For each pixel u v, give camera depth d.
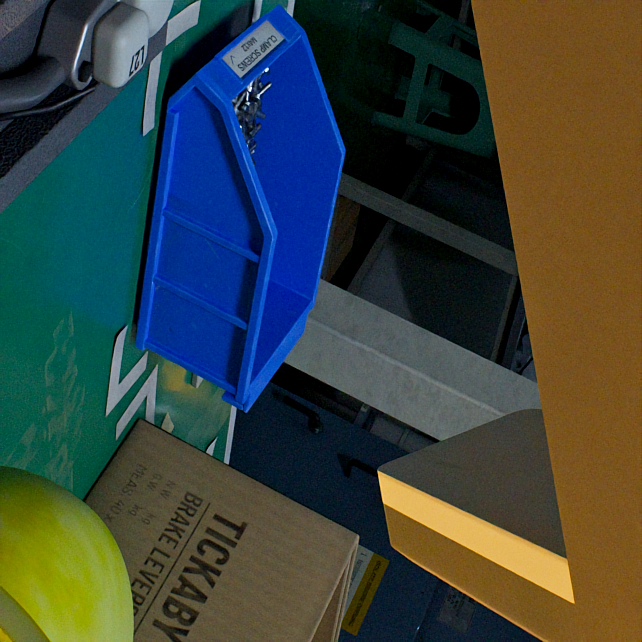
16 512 0.508
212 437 0.976
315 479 3.122
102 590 0.517
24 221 0.575
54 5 0.517
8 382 0.609
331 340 0.843
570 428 0.073
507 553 0.109
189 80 0.671
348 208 4.356
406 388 0.834
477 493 0.120
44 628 0.486
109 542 0.540
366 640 2.813
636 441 0.067
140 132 0.670
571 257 0.070
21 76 0.498
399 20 4.736
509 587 0.109
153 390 0.811
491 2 0.072
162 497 0.760
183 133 0.688
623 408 0.068
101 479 0.762
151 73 0.658
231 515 0.759
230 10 0.740
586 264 0.069
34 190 0.575
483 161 5.463
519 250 0.074
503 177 0.074
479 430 0.143
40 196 0.583
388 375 0.836
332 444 3.214
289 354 0.863
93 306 0.680
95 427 0.736
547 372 0.074
